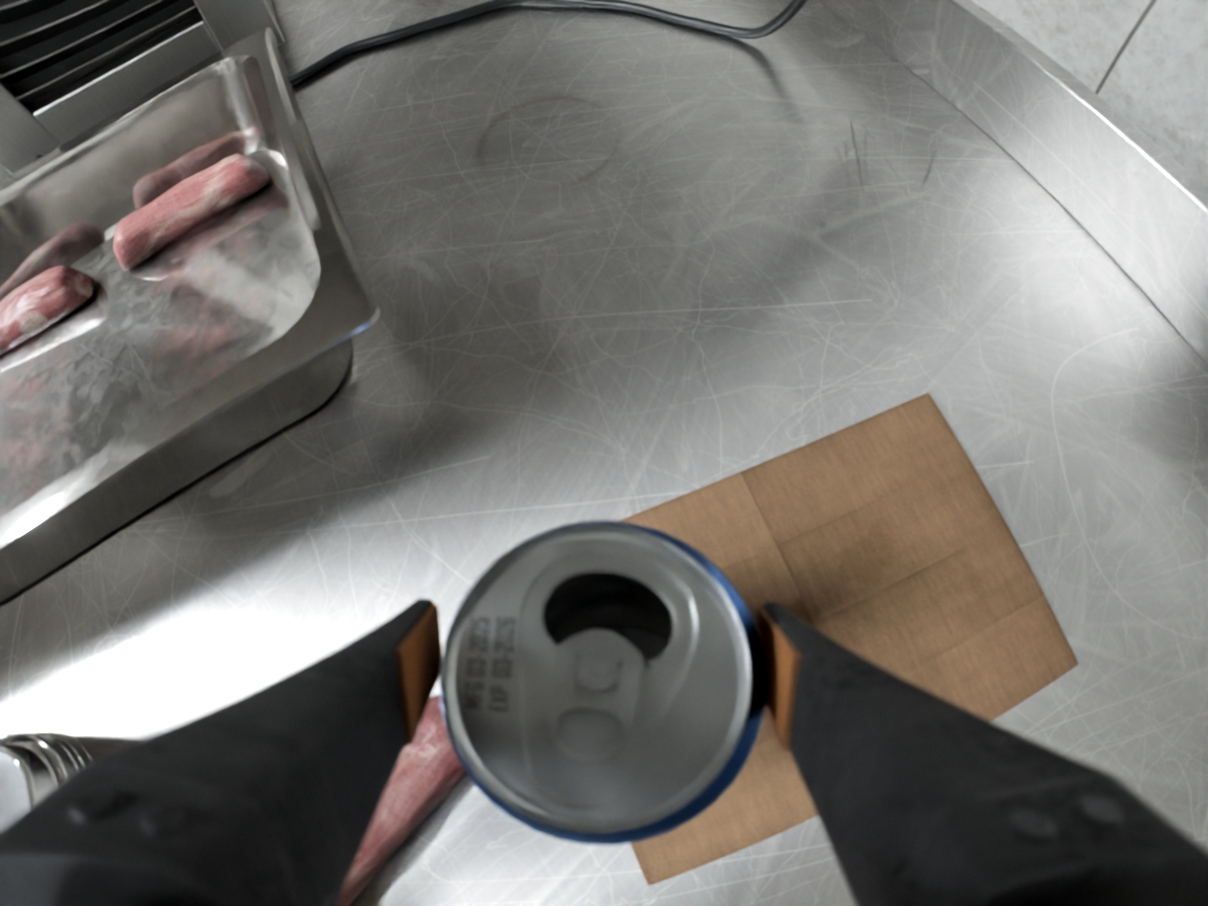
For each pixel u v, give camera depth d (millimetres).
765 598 229
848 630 222
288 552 253
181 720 225
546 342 286
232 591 248
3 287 324
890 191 311
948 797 57
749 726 111
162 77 366
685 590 117
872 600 226
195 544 257
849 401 264
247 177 333
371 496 261
